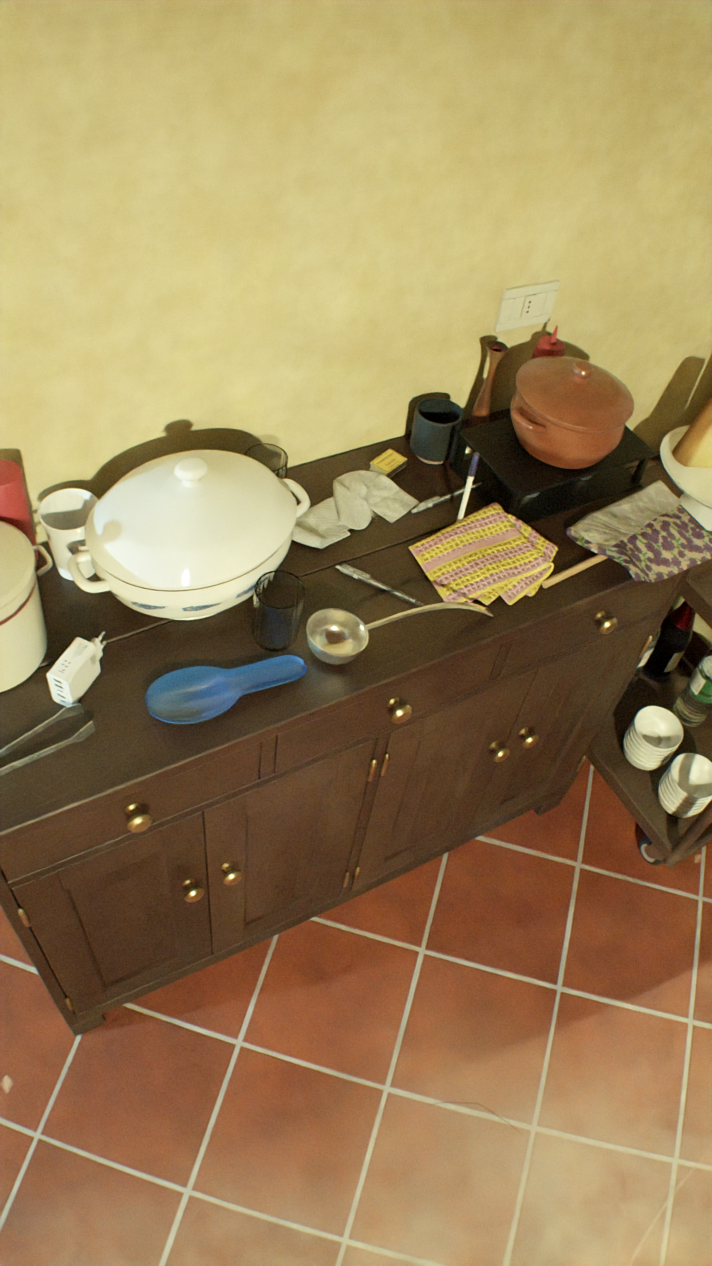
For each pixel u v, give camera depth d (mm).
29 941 1321
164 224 1062
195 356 1237
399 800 1631
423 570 1374
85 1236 1494
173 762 1126
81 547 1240
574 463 1417
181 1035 1759
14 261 997
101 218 1014
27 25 805
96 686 1184
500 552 1382
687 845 1915
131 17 851
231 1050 1751
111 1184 1560
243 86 973
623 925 2002
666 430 2008
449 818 1849
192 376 1260
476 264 1364
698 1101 1756
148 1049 1733
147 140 968
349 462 1513
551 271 1454
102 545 1139
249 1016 1801
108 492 1184
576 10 1090
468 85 1112
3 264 993
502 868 2068
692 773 2028
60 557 1254
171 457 1221
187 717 1153
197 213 1073
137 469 1205
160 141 977
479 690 1460
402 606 1324
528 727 1691
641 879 2080
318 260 1217
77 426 1221
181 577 1127
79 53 854
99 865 1256
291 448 1466
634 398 1850
